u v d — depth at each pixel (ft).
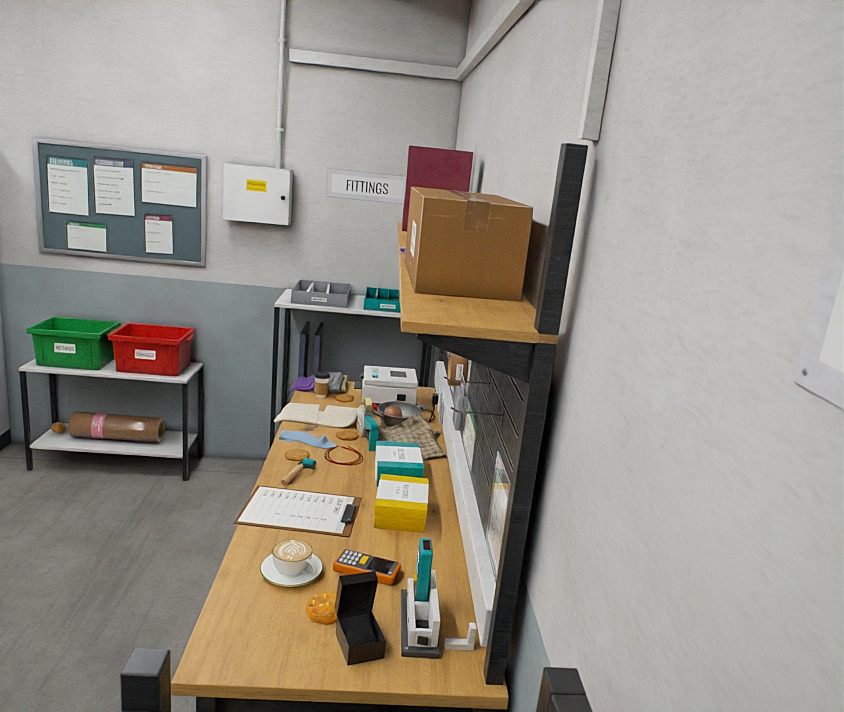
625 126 3.277
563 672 2.457
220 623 4.898
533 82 5.638
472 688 4.536
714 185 2.322
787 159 1.903
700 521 2.229
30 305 12.859
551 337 3.888
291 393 13.629
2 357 13.028
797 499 1.737
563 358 4.039
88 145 12.037
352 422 8.545
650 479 2.652
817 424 1.682
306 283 12.851
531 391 3.978
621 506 2.930
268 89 11.978
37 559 10.105
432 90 12.120
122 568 10.102
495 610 4.434
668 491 2.485
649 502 2.644
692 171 2.502
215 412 13.664
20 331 12.992
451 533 6.401
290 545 5.561
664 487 2.521
